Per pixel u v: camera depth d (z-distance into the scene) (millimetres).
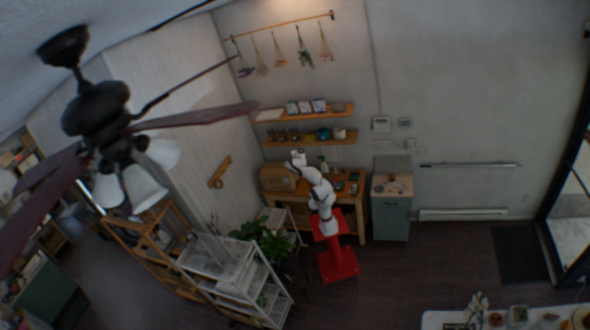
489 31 1479
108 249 4173
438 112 2103
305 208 3078
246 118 2881
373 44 1961
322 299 2579
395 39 1862
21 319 2020
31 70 591
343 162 2872
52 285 2922
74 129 546
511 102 1723
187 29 1994
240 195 2763
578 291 1371
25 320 2032
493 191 2335
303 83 2434
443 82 1917
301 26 2074
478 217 2540
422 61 1885
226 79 2535
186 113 557
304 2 1923
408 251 2725
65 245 4639
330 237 2337
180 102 1988
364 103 2342
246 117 2881
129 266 3684
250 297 1956
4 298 2178
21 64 454
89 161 556
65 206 5933
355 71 2176
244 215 2833
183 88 2011
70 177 495
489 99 1811
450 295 2099
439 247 2606
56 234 4327
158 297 3063
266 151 3172
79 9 387
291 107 2439
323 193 1941
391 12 1732
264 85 2594
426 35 1736
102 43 1037
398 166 2594
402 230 2693
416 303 2184
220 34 2365
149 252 2267
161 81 1785
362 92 2280
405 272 2523
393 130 2402
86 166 548
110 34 919
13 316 2095
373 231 2858
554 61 1318
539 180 1990
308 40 2139
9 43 286
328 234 2352
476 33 1540
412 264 2570
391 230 2753
